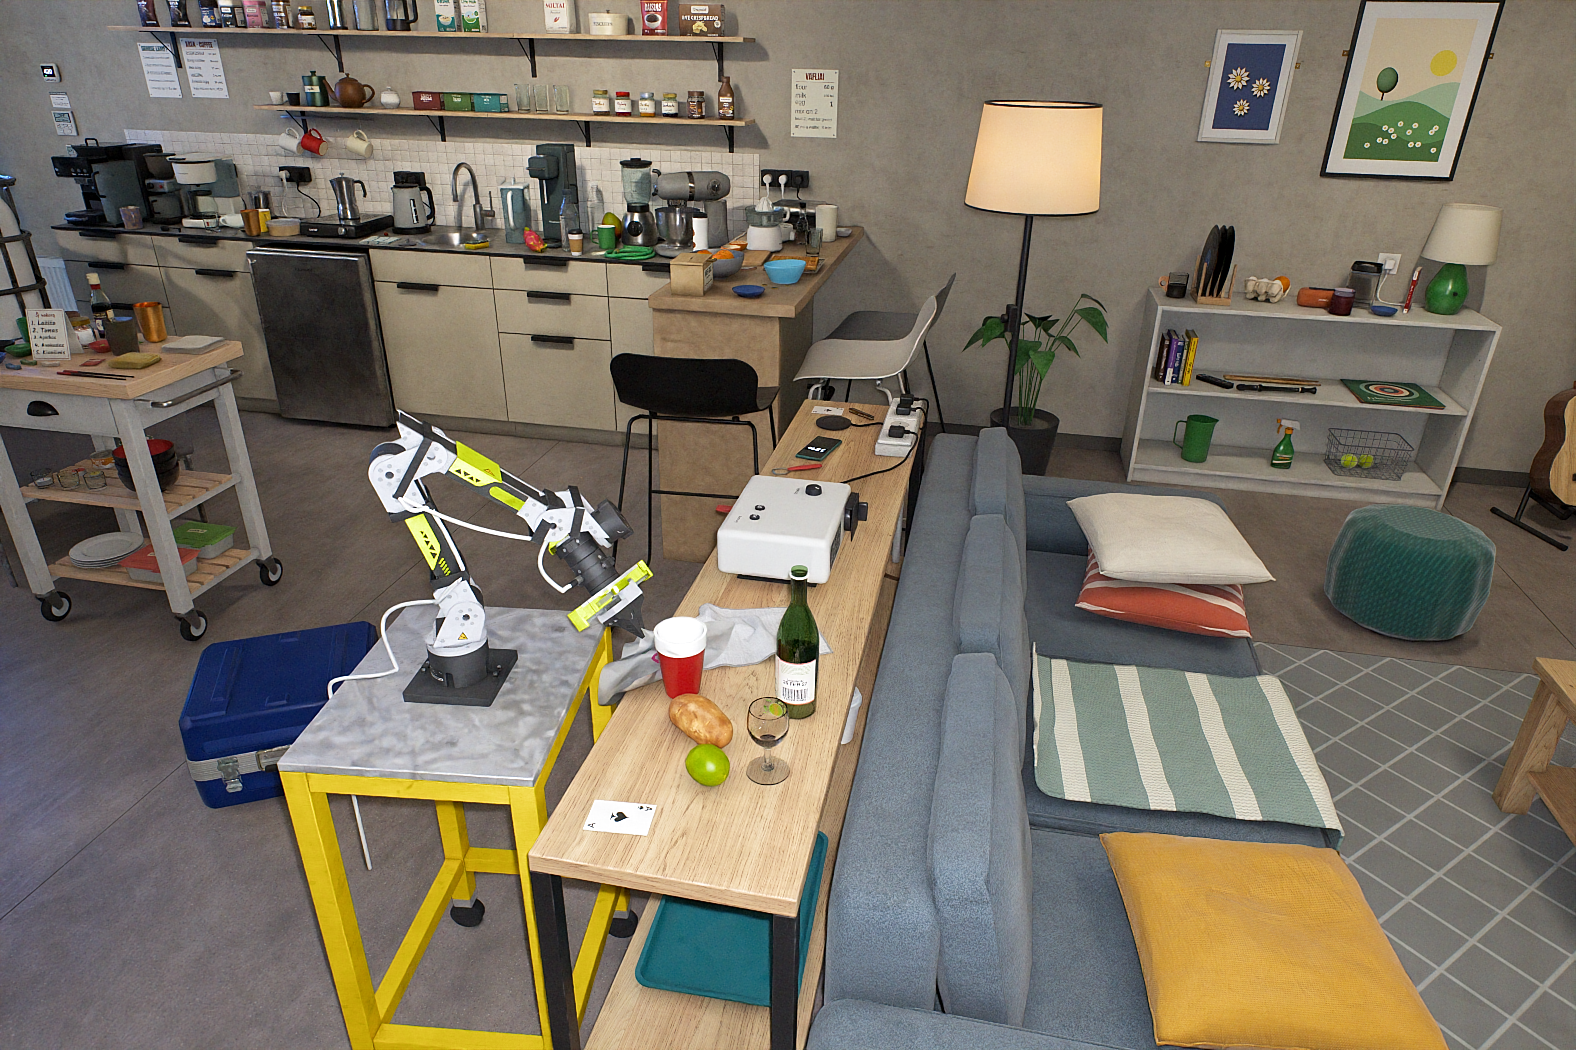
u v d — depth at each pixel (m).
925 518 2.325
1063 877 1.765
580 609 1.529
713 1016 1.620
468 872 2.108
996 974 1.316
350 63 4.762
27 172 5.379
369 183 4.994
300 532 3.881
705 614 1.772
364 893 2.253
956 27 4.169
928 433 4.955
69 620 3.274
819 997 2.027
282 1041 1.918
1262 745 2.070
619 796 1.393
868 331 3.941
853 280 4.710
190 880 2.279
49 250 5.563
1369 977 1.428
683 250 4.343
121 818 2.454
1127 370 4.627
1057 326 4.607
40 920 2.169
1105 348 4.605
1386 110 3.969
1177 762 2.019
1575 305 4.137
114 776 2.592
